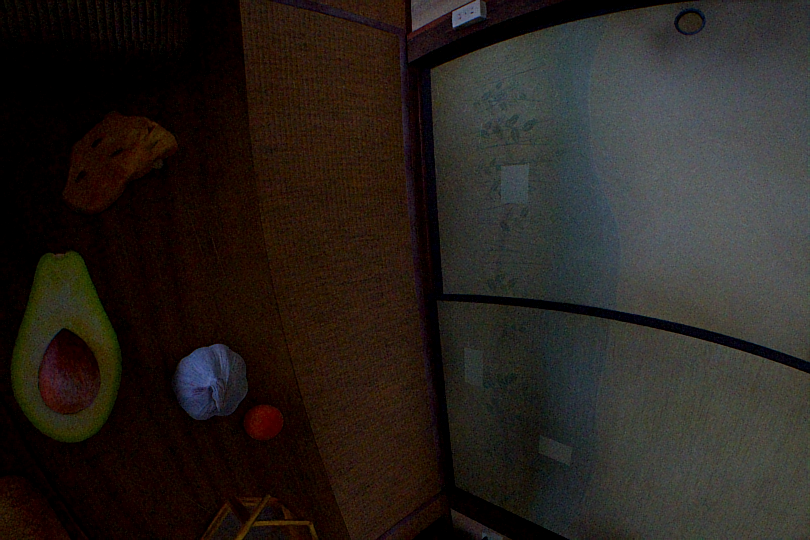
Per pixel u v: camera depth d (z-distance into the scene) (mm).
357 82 534
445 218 936
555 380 1019
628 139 539
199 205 137
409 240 956
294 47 368
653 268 705
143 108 74
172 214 127
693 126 443
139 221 113
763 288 576
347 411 1065
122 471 167
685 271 664
